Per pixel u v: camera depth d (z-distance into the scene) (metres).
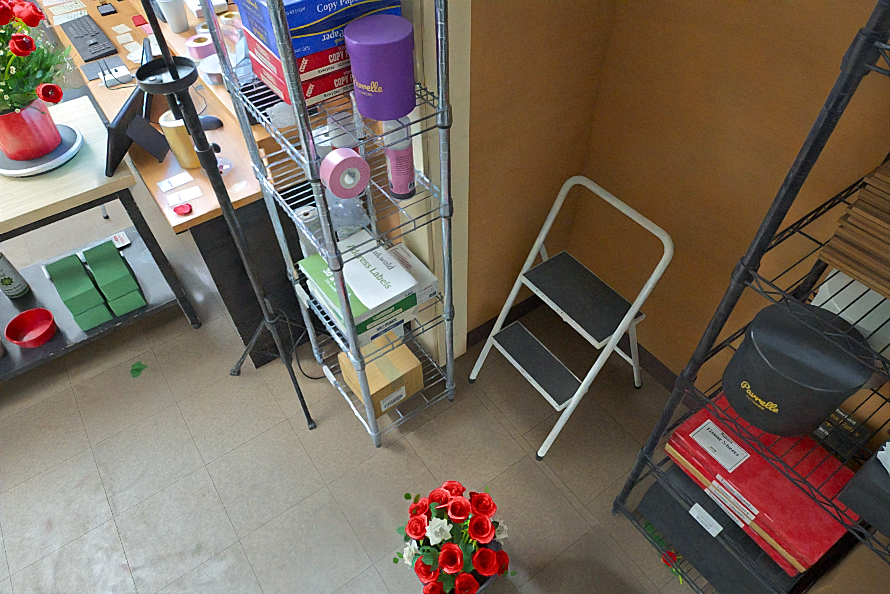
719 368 1.819
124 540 1.779
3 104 1.567
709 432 1.386
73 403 2.112
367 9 1.151
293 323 2.001
